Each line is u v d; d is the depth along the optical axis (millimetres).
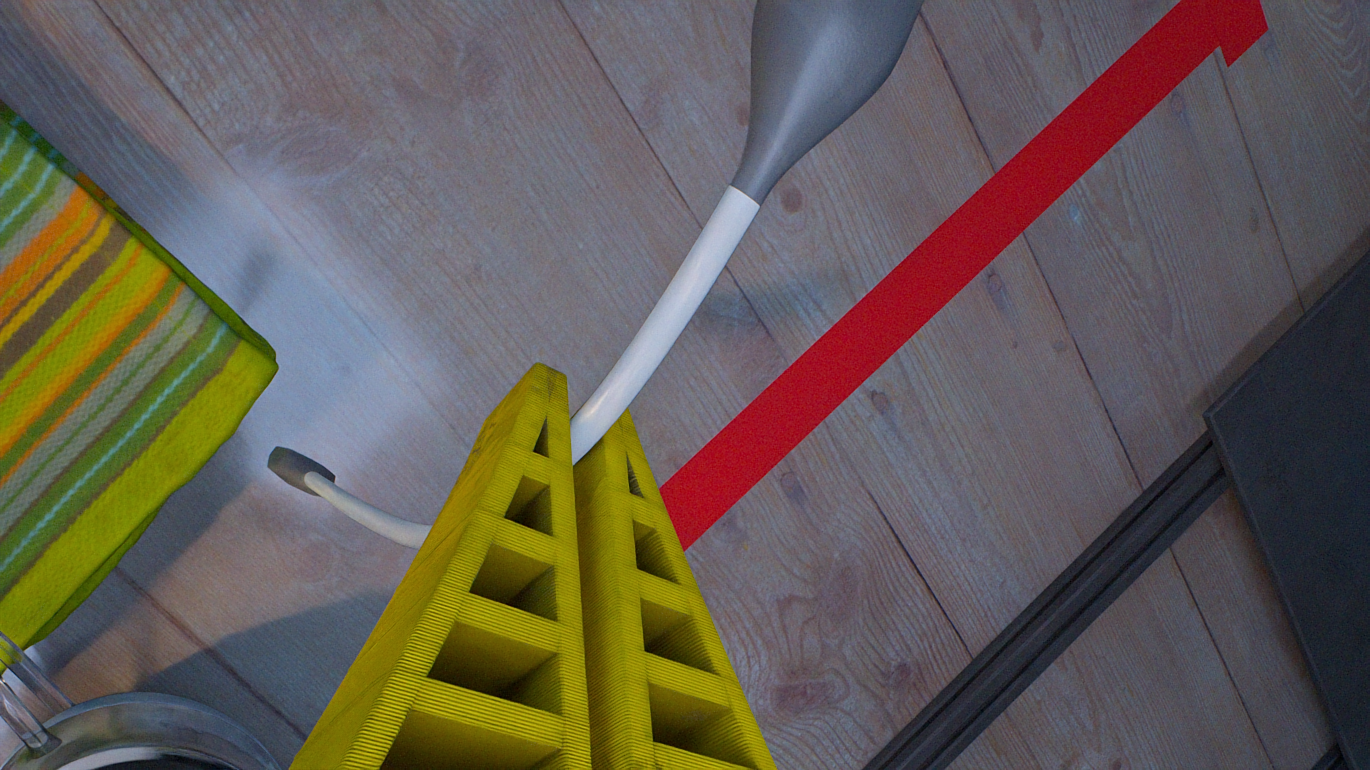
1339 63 520
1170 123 493
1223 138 506
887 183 447
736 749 122
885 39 109
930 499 501
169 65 341
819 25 106
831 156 434
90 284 337
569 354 417
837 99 110
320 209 369
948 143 453
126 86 338
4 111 320
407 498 409
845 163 438
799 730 510
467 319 398
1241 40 494
